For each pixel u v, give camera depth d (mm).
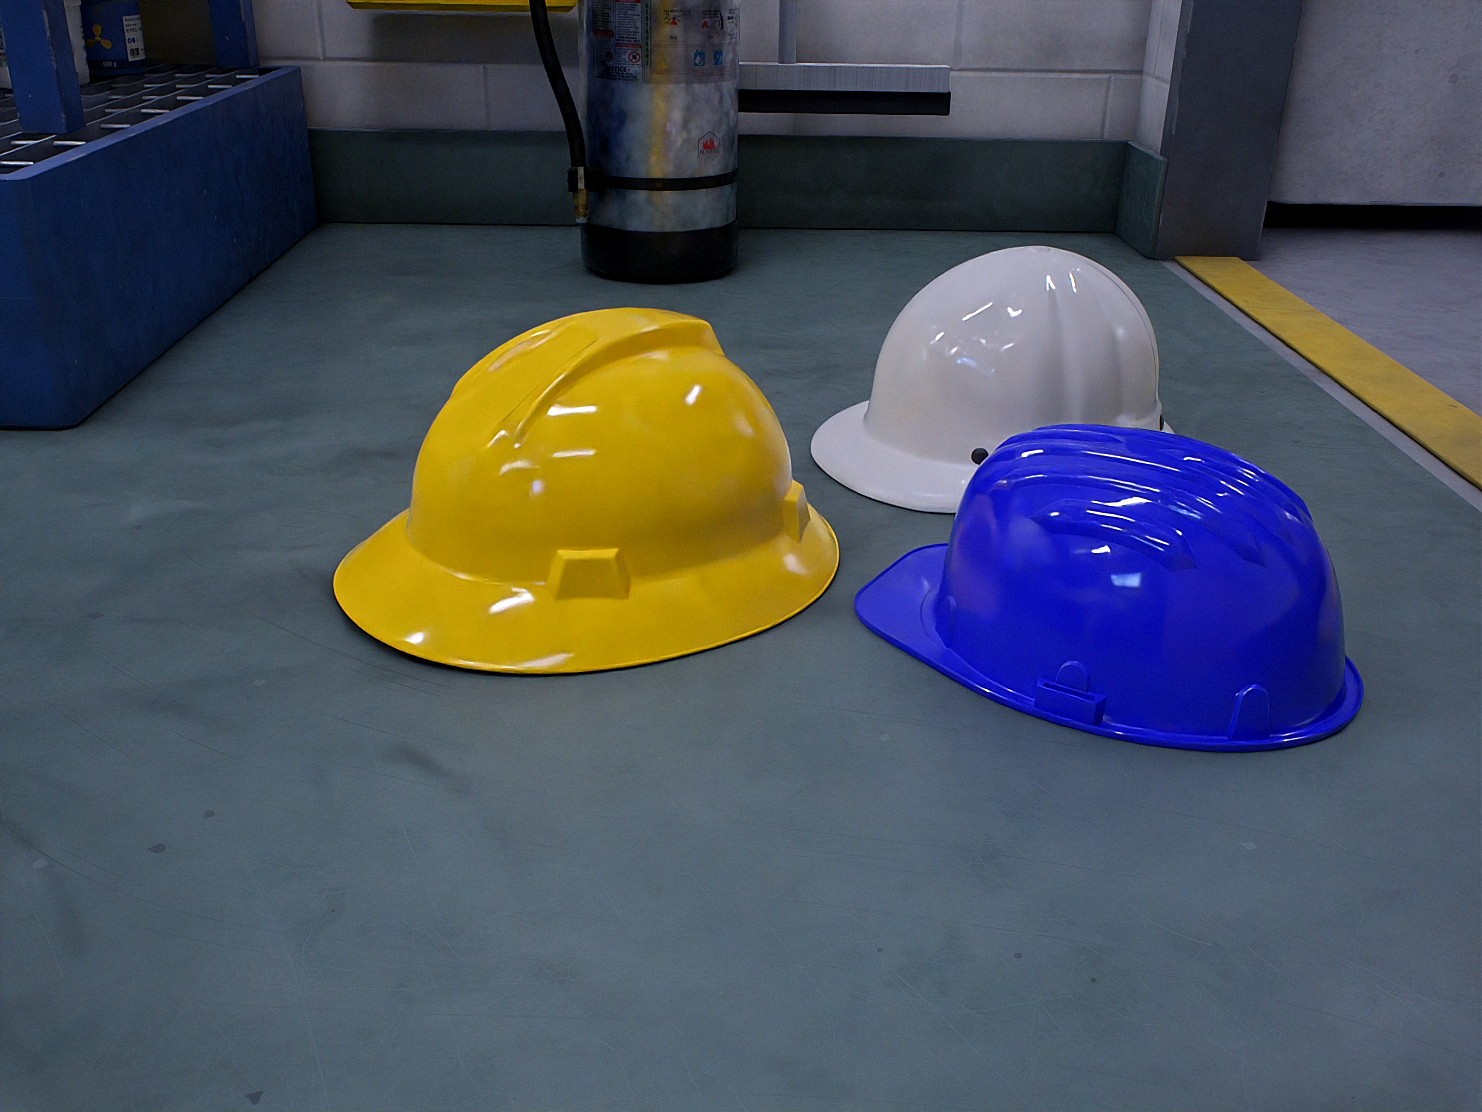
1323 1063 513
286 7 1700
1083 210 1821
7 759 676
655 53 1438
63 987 536
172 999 532
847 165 1788
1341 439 1126
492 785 664
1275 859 623
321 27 1711
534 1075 500
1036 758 694
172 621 808
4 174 1019
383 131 1755
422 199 1793
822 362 1291
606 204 1522
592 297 1488
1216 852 627
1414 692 760
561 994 538
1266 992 546
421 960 554
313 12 1704
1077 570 717
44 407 1079
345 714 719
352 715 718
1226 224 1681
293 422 1117
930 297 1011
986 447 983
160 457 1043
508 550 775
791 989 542
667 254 1524
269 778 666
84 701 726
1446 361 1330
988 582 754
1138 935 575
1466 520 979
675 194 1502
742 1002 536
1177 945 570
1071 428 788
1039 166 1795
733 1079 500
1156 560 702
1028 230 1830
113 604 826
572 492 766
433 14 1708
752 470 816
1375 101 1772
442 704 730
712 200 1527
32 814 636
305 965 550
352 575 831
